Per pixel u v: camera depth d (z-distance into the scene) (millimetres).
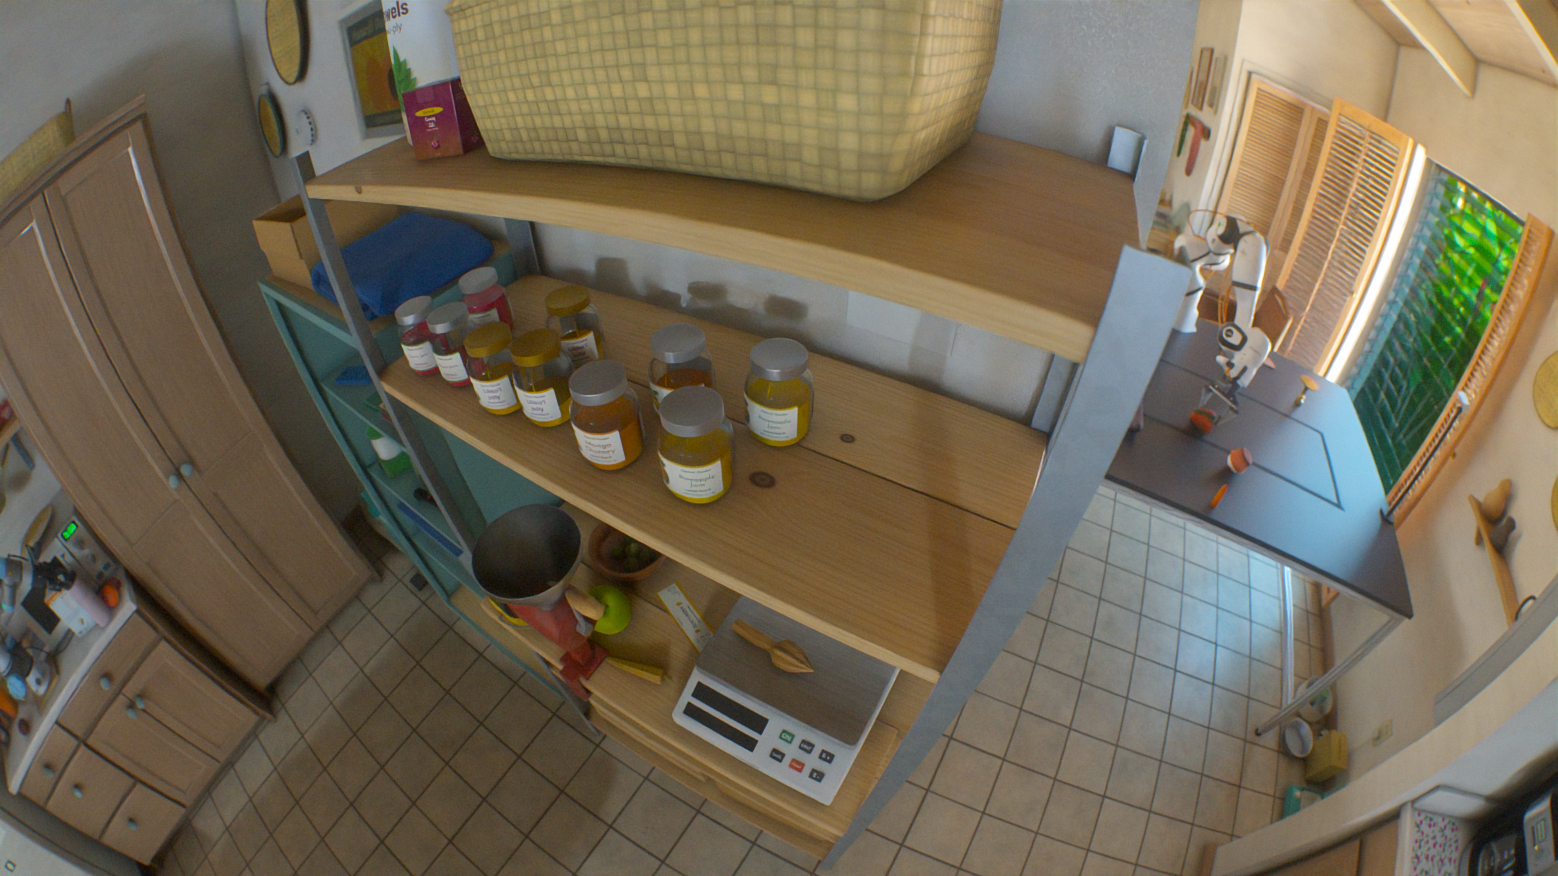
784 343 594
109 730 833
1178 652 1871
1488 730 361
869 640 461
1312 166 2115
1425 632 1063
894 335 703
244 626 1503
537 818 1522
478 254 889
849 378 716
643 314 836
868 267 254
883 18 215
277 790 1400
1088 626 2004
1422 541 1238
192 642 1300
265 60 1055
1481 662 481
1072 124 440
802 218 286
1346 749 1246
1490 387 832
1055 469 262
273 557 1596
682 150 323
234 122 1224
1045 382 607
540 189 346
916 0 210
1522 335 680
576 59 300
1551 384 513
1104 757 1615
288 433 1940
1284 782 1372
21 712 507
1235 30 2005
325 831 1341
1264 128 2202
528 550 847
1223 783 1446
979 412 669
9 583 486
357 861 1293
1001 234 279
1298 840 862
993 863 1407
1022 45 415
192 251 1282
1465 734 433
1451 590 974
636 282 880
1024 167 387
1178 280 178
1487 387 844
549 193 337
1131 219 321
